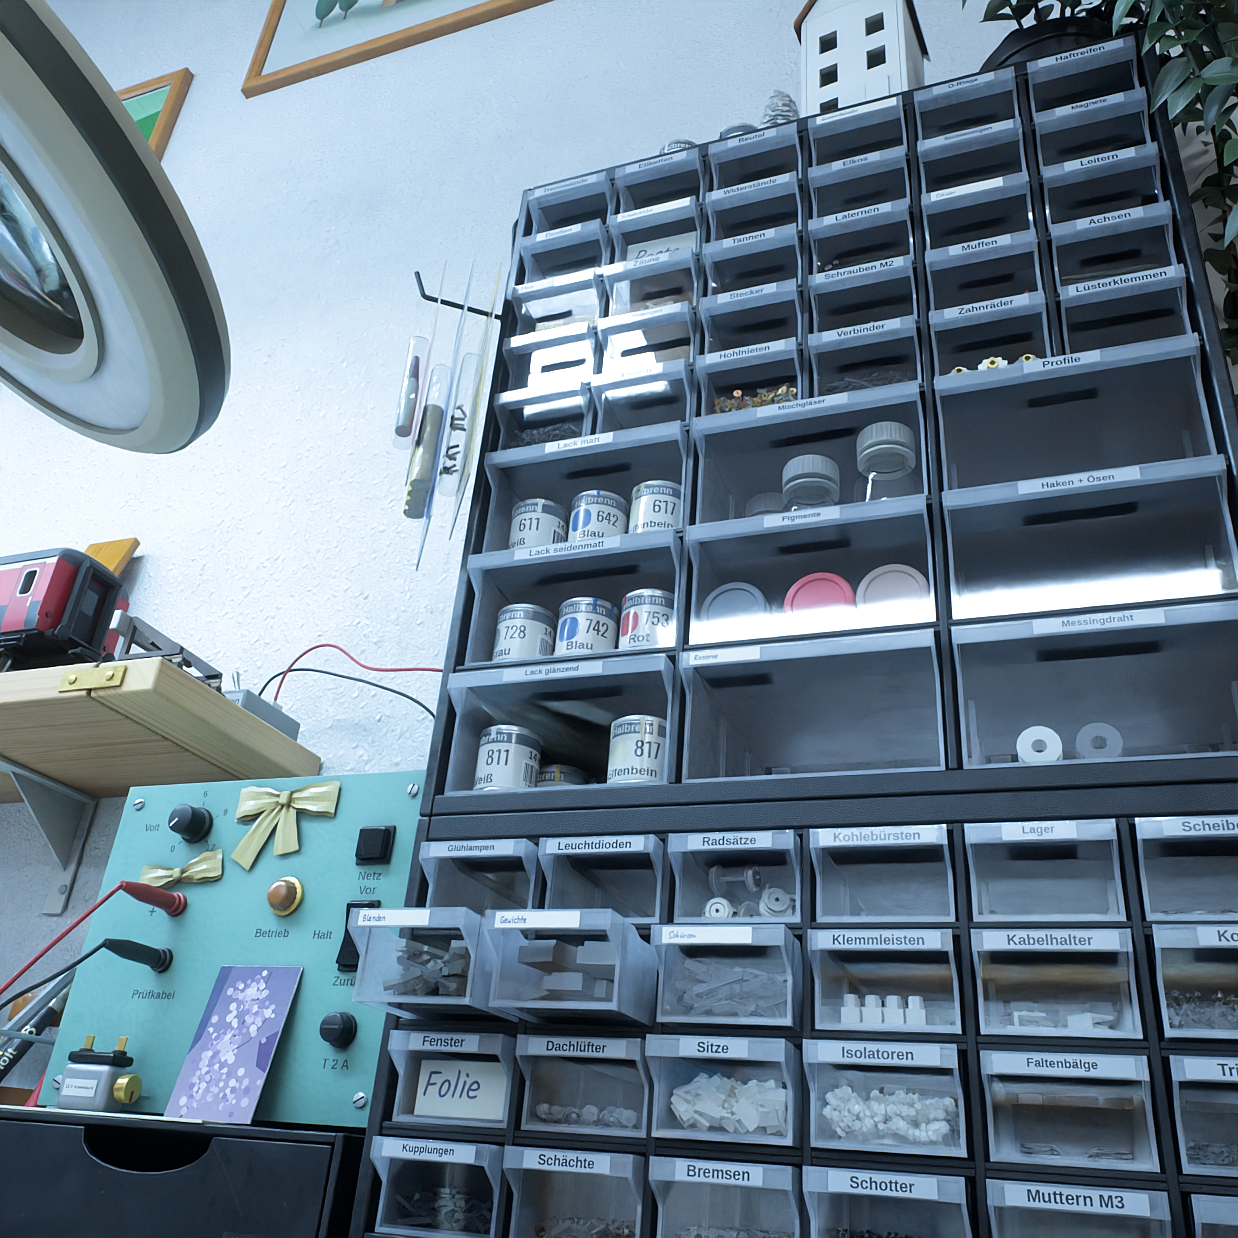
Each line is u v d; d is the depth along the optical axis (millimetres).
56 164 317
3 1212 497
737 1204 490
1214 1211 329
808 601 508
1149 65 571
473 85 1092
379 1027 506
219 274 1097
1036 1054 403
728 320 614
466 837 503
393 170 1073
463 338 921
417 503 611
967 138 580
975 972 397
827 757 613
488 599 581
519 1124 439
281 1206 452
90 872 796
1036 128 569
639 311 608
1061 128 577
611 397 618
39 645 712
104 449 1029
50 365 427
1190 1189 351
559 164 984
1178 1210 348
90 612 735
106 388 414
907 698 537
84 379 415
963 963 404
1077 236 541
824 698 544
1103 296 517
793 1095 398
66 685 648
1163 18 527
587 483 624
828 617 501
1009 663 496
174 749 711
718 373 593
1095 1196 340
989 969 470
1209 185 628
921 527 521
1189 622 423
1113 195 569
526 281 672
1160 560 529
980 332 551
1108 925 393
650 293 656
